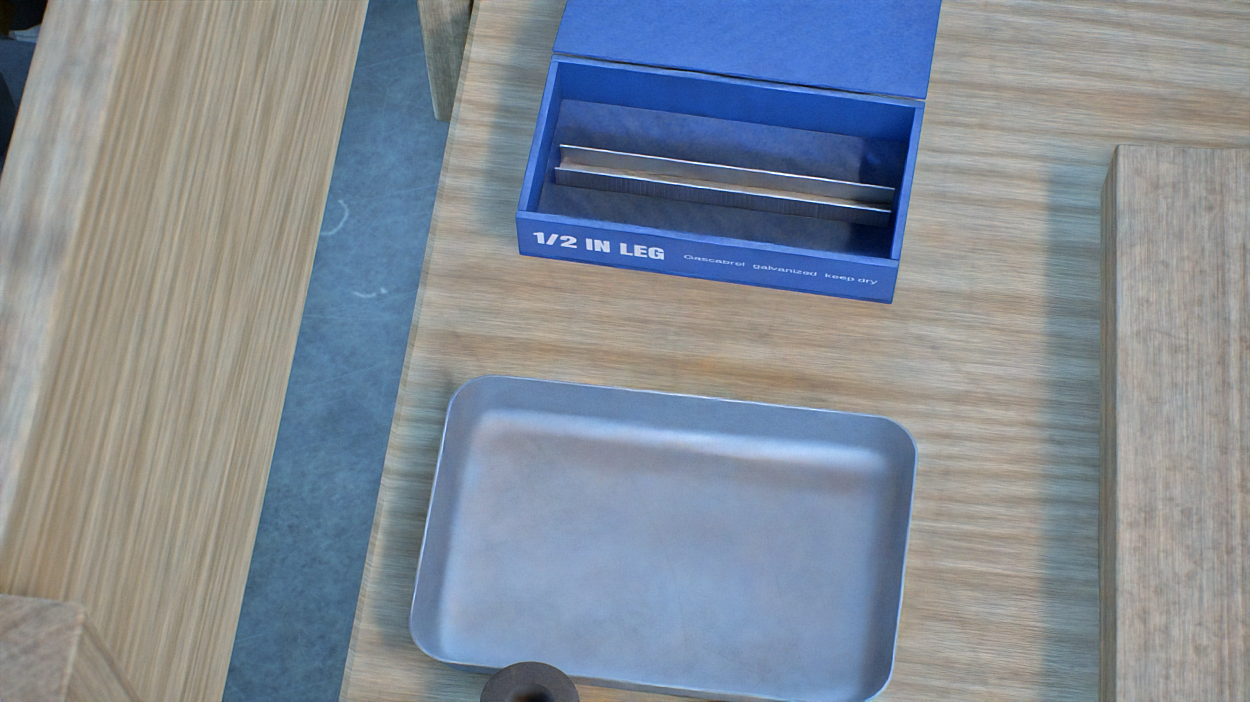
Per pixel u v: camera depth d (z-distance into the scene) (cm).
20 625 56.4
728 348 94.7
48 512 60.6
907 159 94.1
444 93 107.2
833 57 96.0
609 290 95.6
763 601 91.0
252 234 78.2
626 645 90.5
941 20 99.6
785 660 90.2
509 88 98.7
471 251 96.2
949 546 91.8
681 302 95.4
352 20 89.3
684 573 91.4
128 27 62.0
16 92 71.3
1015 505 92.3
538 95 98.6
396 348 181.9
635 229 93.2
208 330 74.2
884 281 93.6
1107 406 91.6
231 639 82.7
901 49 96.4
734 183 96.7
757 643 90.5
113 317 64.0
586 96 97.7
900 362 94.4
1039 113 98.1
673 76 95.5
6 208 60.2
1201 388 89.8
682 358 94.6
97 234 61.6
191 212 70.4
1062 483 92.6
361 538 176.8
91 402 63.0
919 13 97.8
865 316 95.1
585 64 95.7
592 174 95.7
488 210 96.8
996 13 99.7
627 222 96.3
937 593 91.2
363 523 177.2
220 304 75.2
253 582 175.7
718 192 95.5
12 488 57.7
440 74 105.8
